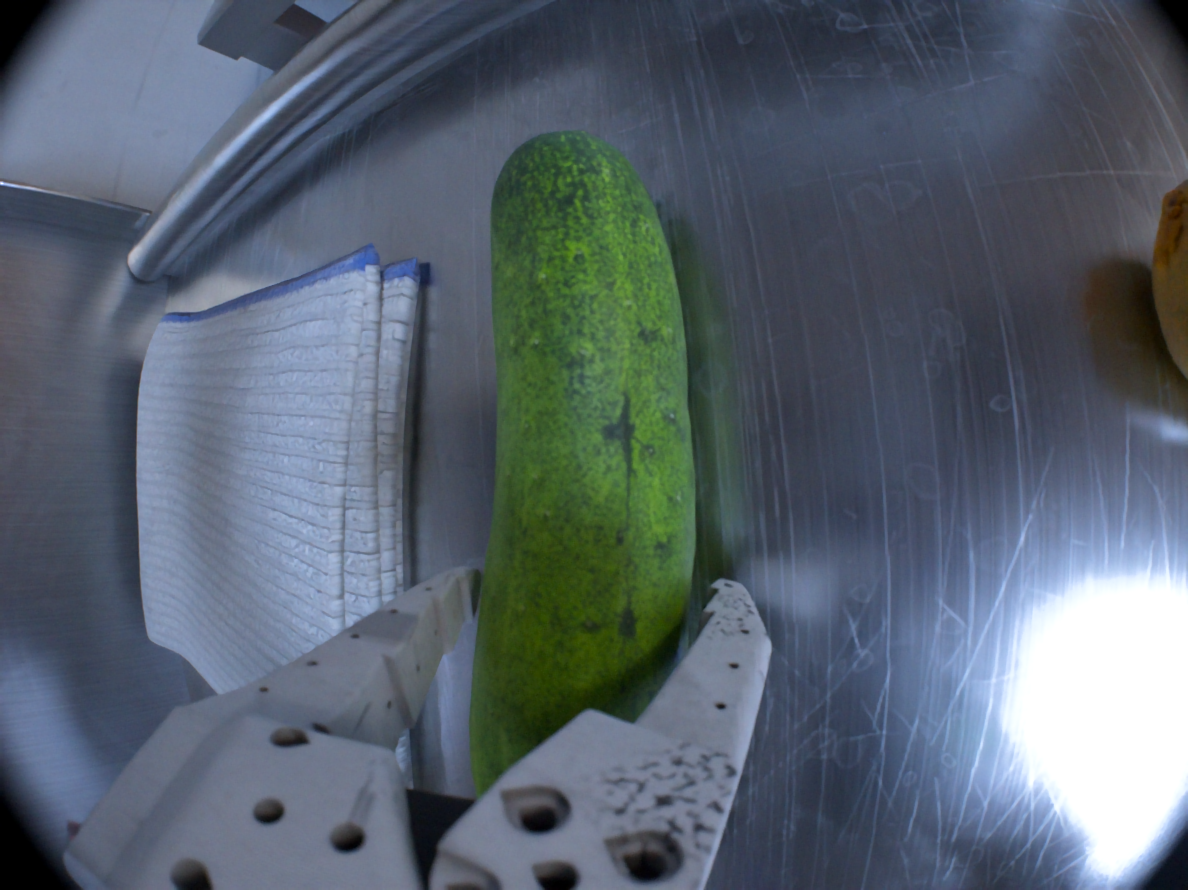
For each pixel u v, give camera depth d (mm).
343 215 189
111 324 259
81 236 228
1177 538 68
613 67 135
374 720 70
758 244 117
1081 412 83
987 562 92
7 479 179
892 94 101
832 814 102
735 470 118
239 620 193
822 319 110
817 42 108
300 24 187
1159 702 64
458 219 158
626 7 134
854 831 99
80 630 213
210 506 207
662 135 128
